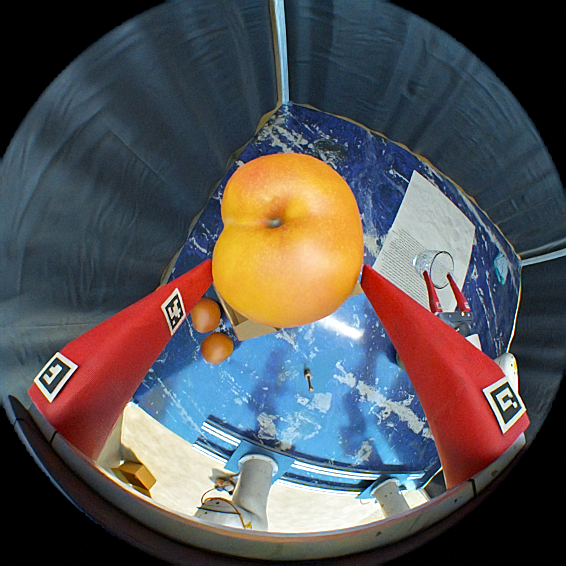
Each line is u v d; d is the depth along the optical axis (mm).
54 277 191
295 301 76
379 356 501
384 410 482
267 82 446
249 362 522
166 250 511
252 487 318
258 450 459
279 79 534
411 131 469
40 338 166
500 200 378
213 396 518
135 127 212
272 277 75
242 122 487
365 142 561
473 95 142
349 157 558
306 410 500
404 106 377
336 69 360
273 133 582
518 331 409
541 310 261
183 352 535
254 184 79
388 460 454
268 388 512
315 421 494
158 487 1148
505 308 465
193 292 84
